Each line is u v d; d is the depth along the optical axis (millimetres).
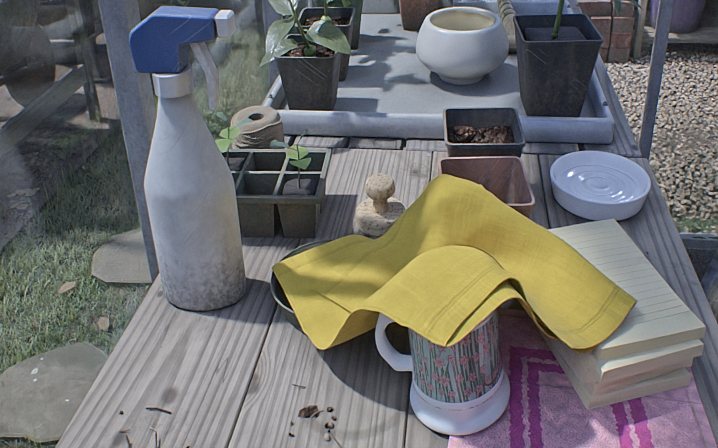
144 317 691
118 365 637
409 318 510
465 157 745
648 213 808
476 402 542
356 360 630
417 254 678
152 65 607
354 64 1205
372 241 738
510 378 598
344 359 632
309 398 595
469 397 540
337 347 645
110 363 639
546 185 868
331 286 671
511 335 642
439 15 1143
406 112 1036
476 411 546
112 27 720
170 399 600
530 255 631
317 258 715
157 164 639
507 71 1152
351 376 614
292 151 781
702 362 612
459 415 546
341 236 794
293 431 566
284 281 686
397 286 541
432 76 1147
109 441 565
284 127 1006
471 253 554
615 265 629
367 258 703
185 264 669
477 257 548
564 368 600
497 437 548
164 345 656
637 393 573
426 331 497
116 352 651
